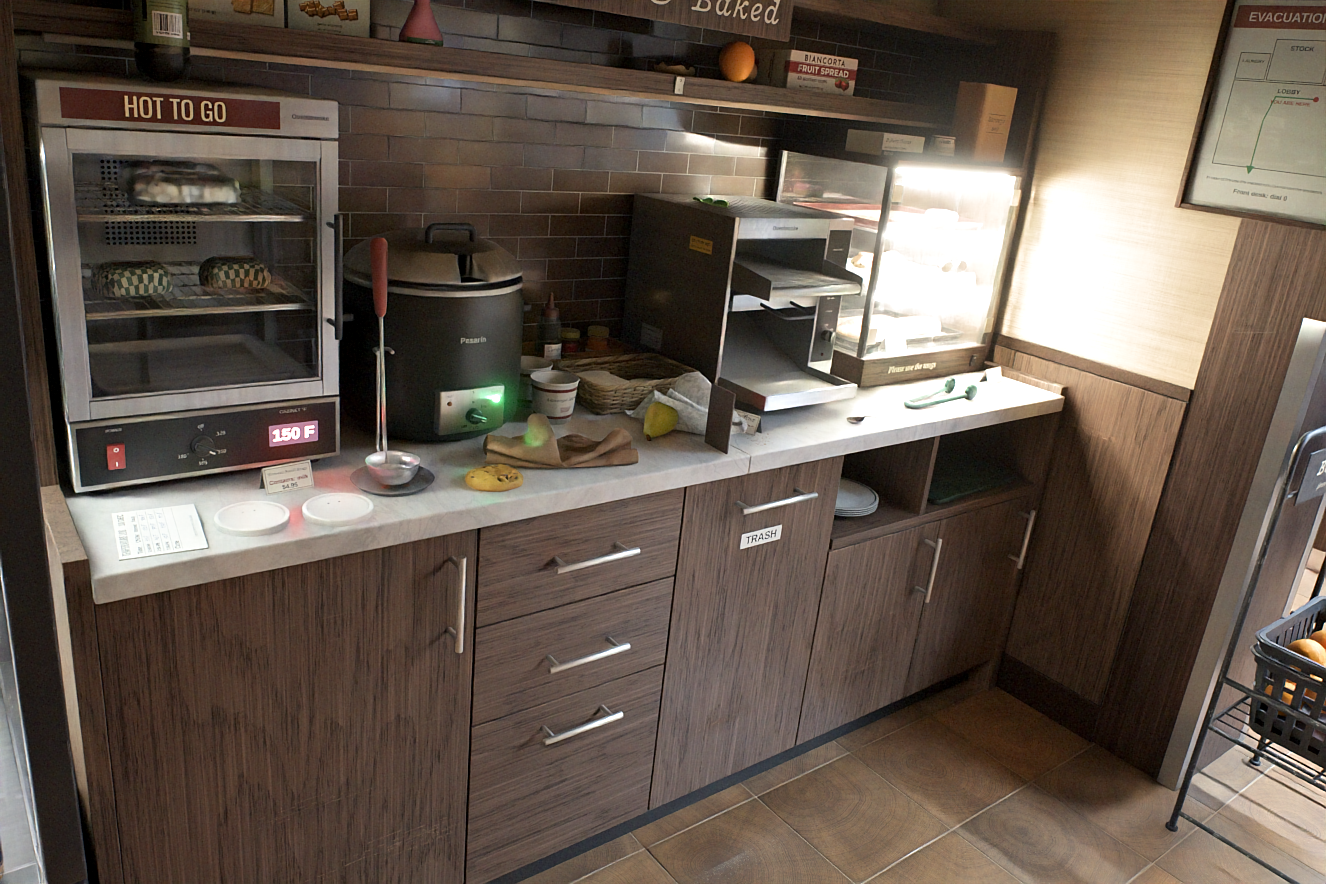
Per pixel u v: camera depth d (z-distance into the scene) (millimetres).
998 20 2583
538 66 1784
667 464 1761
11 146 1220
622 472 1702
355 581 1449
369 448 1686
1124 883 2134
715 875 2038
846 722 2415
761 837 2158
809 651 2220
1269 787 2512
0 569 1058
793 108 2209
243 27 1470
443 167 1984
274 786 1476
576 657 1777
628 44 2152
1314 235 2064
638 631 1855
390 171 1920
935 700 2739
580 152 2166
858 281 2131
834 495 2091
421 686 1585
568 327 2297
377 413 1596
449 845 1734
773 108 2173
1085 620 2591
